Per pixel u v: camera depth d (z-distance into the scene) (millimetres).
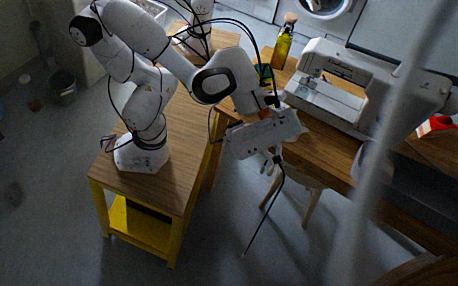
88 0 2090
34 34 2483
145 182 1253
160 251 1514
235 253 1603
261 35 2854
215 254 1606
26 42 2554
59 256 1642
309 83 1350
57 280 1561
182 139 1385
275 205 1766
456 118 2151
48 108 2387
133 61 1092
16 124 2297
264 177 1895
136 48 932
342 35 2554
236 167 1957
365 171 80
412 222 1043
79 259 1627
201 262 1583
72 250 1662
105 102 2396
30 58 2652
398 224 1109
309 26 2722
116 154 1340
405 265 1226
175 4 3291
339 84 1443
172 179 1255
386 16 2272
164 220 1596
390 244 1645
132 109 1048
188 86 987
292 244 1619
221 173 1936
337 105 1267
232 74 866
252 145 842
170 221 1574
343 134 1253
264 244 1624
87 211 1815
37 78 2624
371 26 2367
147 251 1639
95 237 1706
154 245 1526
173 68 1000
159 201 1194
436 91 1038
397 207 1065
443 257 1092
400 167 1132
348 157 1180
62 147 2137
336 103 1275
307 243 1622
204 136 1389
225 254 1602
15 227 1763
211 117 1460
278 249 1605
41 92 2509
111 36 980
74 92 2363
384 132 87
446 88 1052
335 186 1190
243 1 3030
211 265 1570
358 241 69
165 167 1294
